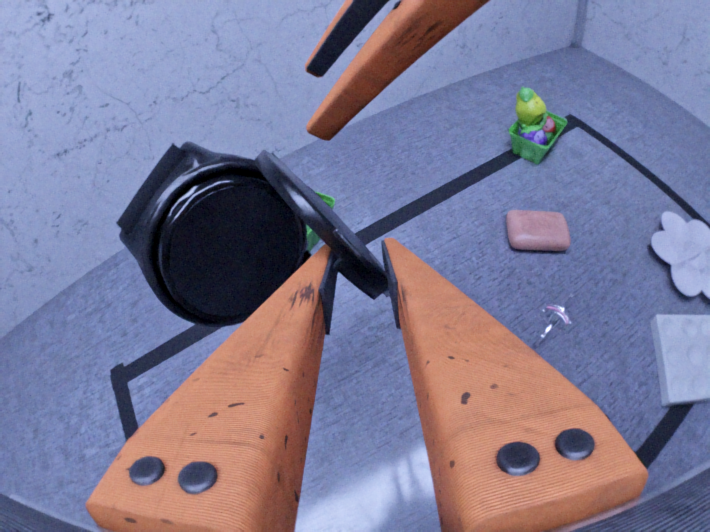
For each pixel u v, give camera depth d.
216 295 0.182
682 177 0.518
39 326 0.548
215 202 0.165
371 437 0.384
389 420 0.392
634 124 0.617
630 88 0.701
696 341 0.340
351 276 0.119
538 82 0.733
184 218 0.159
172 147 0.165
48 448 0.406
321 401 0.416
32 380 0.481
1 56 0.283
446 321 0.065
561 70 0.762
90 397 0.452
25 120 0.367
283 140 0.658
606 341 0.393
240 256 0.182
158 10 0.385
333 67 0.600
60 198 0.482
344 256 0.115
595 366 0.379
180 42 0.437
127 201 0.564
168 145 0.542
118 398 0.447
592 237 0.481
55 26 0.311
